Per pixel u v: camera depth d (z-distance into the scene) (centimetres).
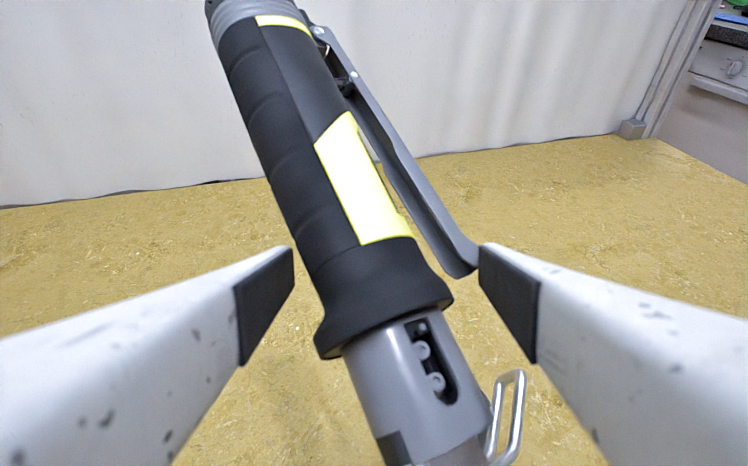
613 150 87.8
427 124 78.8
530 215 67.3
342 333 7.8
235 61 11.0
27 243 58.2
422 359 8.3
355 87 13.2
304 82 10.5
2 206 120.5
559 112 86.6
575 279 6.2
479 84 76.6
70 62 56.6
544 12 72.2
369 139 12.7
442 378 8.2
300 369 43.3
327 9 61.6
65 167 63.7
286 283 9.7
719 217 68.5
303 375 42.7
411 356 7.9
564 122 89.1
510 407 40.5
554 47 77.4
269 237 60.8
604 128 93.4
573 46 77.6
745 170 138.0
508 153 85.3
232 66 11.1
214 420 38.7
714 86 140.1
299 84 10.5
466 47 72.2
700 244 62.4
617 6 76.2
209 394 5.6
